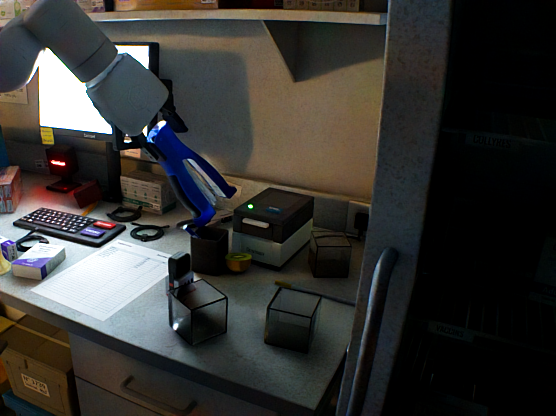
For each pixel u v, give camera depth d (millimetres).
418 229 523
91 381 1062
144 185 1447
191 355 878
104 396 1057
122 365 983
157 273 1145
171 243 1282
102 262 1200
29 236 1325
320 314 974
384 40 1094
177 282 1023
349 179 1263
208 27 1321
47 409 1471
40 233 1360
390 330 582
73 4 685
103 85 737
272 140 1342
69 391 1369
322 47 1179
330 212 1297
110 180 1558
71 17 680
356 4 934
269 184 1366
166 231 1348
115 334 941
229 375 826
